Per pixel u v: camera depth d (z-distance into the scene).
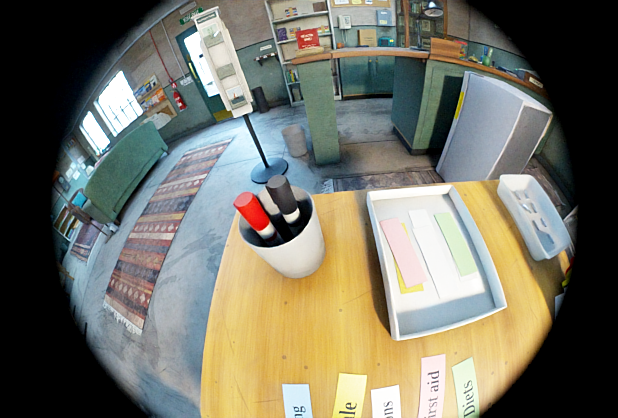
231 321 0.189
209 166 1.991
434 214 0.230
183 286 1.026
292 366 0.150
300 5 1.530
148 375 0.581
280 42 1.878
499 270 0.158
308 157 1.681
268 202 0.200
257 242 0.196
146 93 2.216
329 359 0.150
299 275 0.203
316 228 0.167
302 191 0.177
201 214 1.456
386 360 0.138
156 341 0.763
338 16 1.652
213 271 1.073
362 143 1.691
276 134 2.157
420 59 0.807
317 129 1.279
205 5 1.255
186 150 2.641
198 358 0.709
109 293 1.029
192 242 1.267
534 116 0.382
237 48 2.049
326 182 1.407
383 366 0.135
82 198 2.086
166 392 0.526
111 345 0.672
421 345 0.139
